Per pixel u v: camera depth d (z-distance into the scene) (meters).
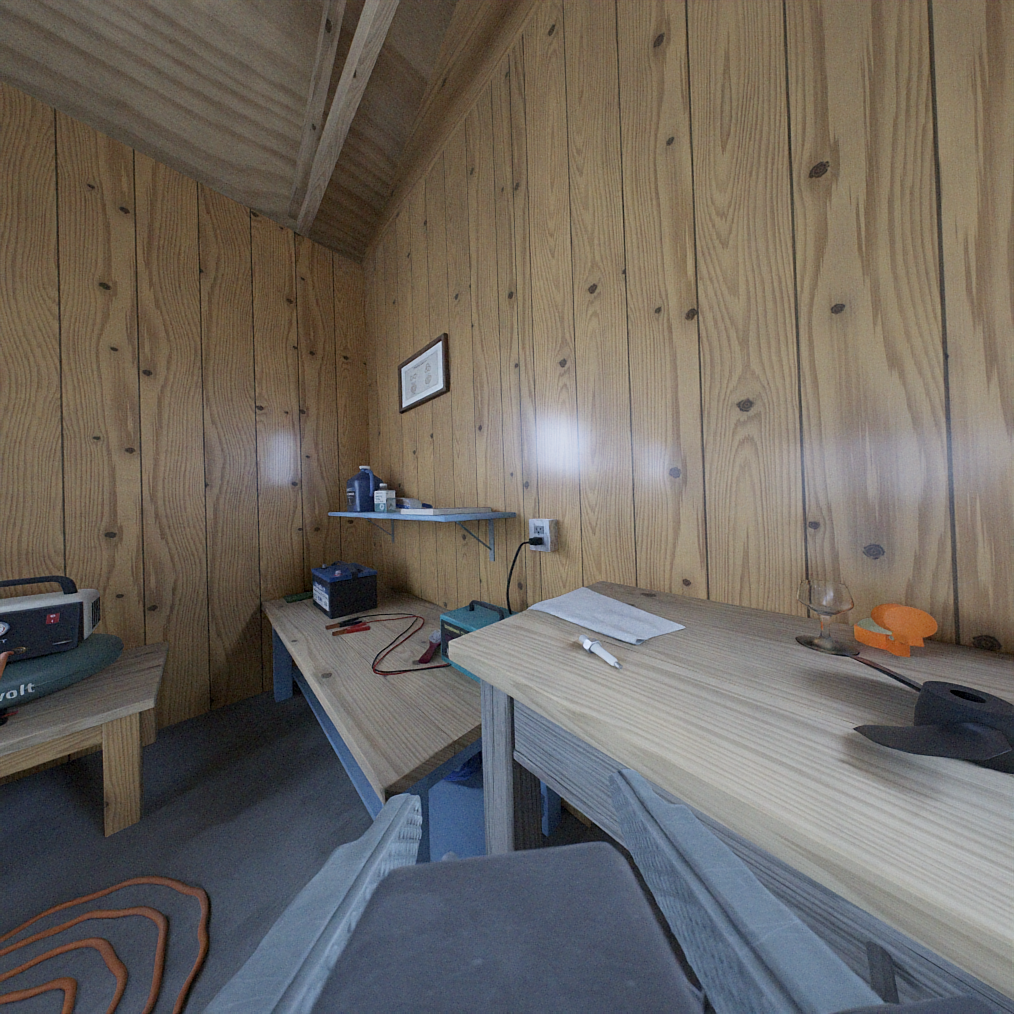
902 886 0.153
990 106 0.375
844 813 0.188
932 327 0.407
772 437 0.523
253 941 0.593
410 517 0.886
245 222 1.395
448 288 1.183
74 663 0.812
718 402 0.576
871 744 0.240
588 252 0.760
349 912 0.066
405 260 1.420
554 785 0.349
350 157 1.390
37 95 1.044
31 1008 0.518
